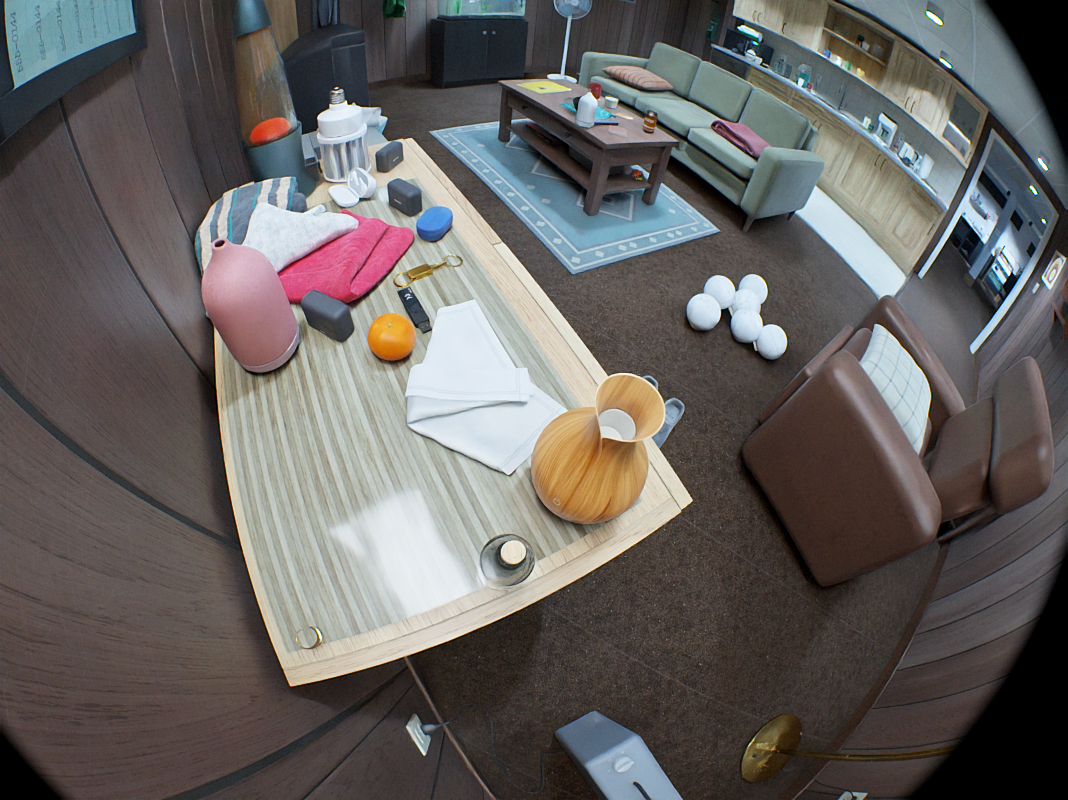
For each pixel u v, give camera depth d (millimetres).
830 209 2666
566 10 3295
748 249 1995
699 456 1238
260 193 542
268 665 245
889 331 953
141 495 199
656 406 256
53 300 141
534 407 414
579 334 1528
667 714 727
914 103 1437
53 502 103
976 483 374
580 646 885
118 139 236
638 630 904
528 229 1904
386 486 358
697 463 1222
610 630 910
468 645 885
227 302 325
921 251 1958
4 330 89
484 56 3125
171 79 385
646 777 422
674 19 3684
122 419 206
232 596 261
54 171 134
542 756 673
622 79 2461
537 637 903
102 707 57
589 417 296
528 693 801
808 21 2026
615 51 3938
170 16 329
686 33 3819
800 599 891
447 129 2615
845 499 743
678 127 2143
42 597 64
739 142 1921
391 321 427
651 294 1686
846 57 2012
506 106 2282
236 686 180
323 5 2304
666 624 908
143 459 219
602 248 1844
